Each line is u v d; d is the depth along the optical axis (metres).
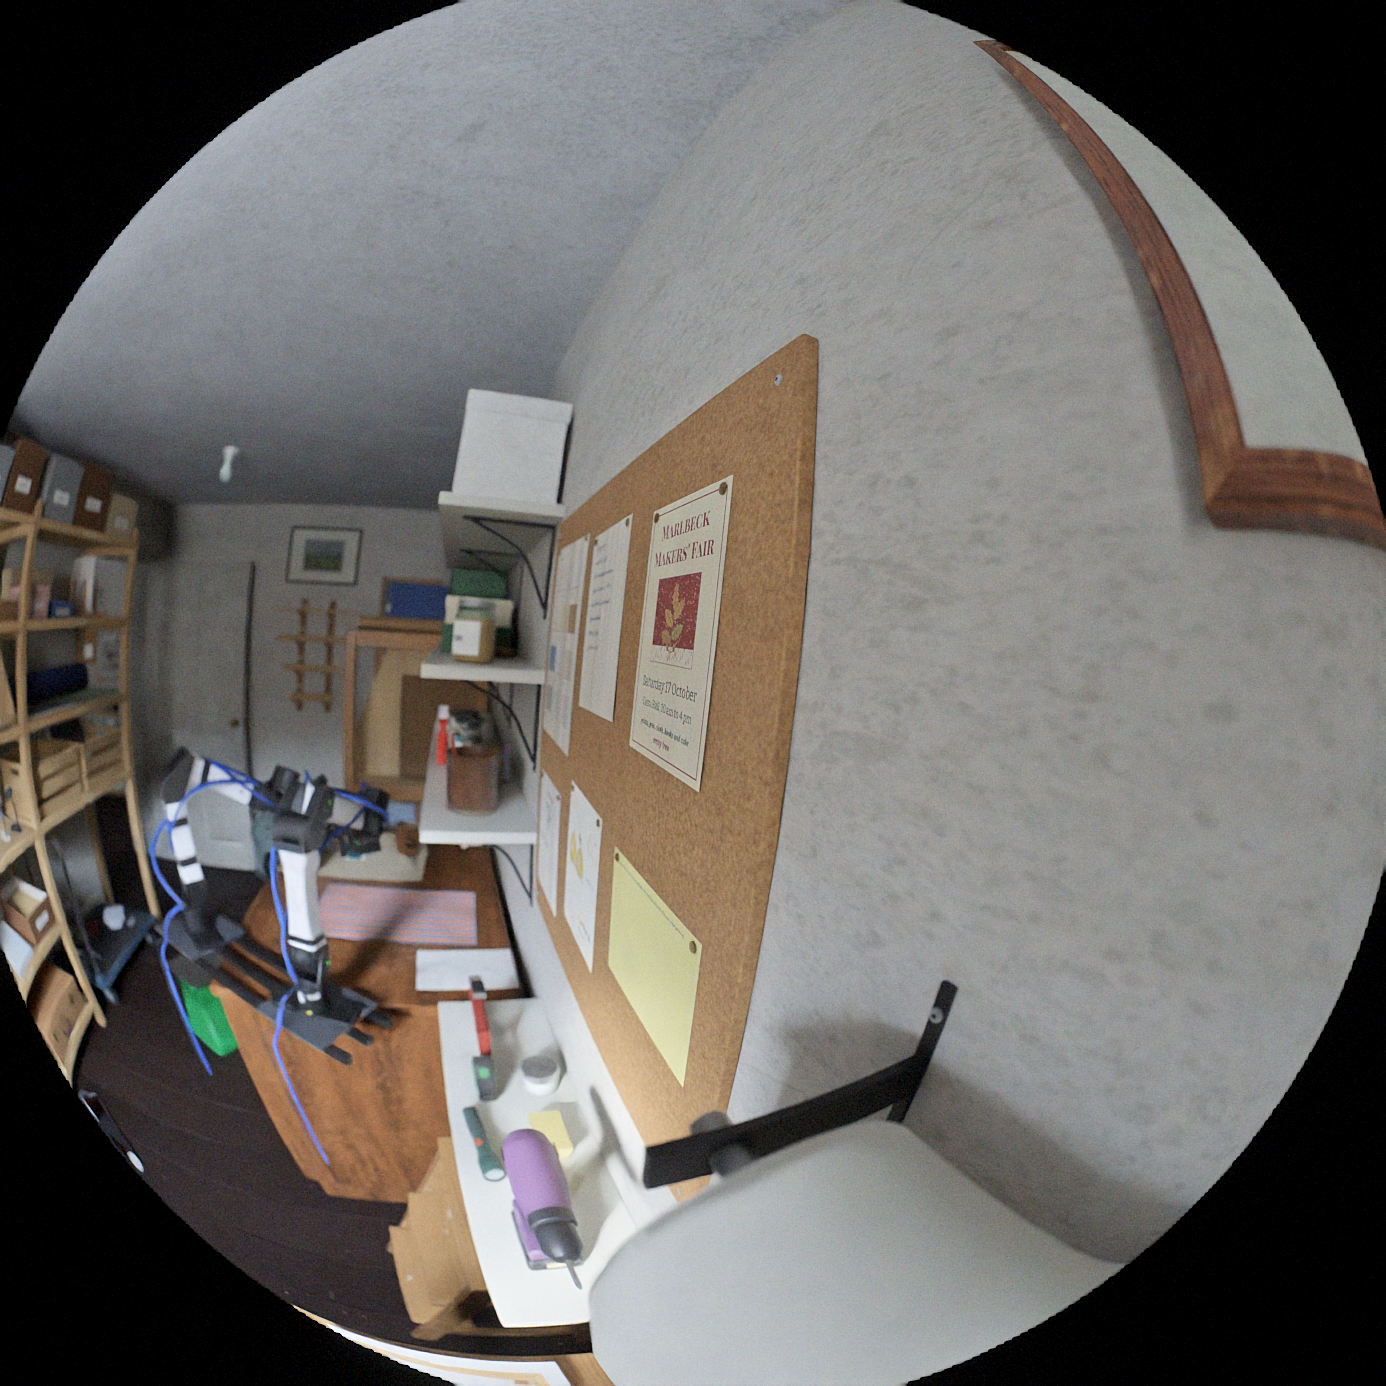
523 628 1.372
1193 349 0.077
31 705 0.989
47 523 0.811
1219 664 0.099
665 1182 0.135
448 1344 0.413
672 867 0.405
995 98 0.105
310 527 2.834
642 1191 0.468
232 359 0.950
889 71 0.161
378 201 0.542
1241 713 0.092
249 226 0.464
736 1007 0.307
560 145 0.488
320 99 0.215
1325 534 0.056
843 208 0.243
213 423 1.344
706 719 0.362
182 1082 0.959
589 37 0.255
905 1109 0.181
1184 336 0.078
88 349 0.481
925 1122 0.172
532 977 1.134
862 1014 0.224
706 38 0.263
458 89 0.320
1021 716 0.168
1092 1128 0.102
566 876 0.729
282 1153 0.935
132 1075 0.780
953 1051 0.171
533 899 1.093
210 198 0.309
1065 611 0.152
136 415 1.038
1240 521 0.083
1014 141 0.115
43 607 0.909
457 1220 0.598
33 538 0.730
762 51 0.280
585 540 0.715
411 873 1.579
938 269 0.187
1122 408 0.121
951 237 0.174
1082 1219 0.080
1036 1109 0.127
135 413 1.019
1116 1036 0.110
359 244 0.653
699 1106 0.336
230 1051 1.273
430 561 3.211
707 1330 0.057
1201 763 0.104
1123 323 0.110
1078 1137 0.105
